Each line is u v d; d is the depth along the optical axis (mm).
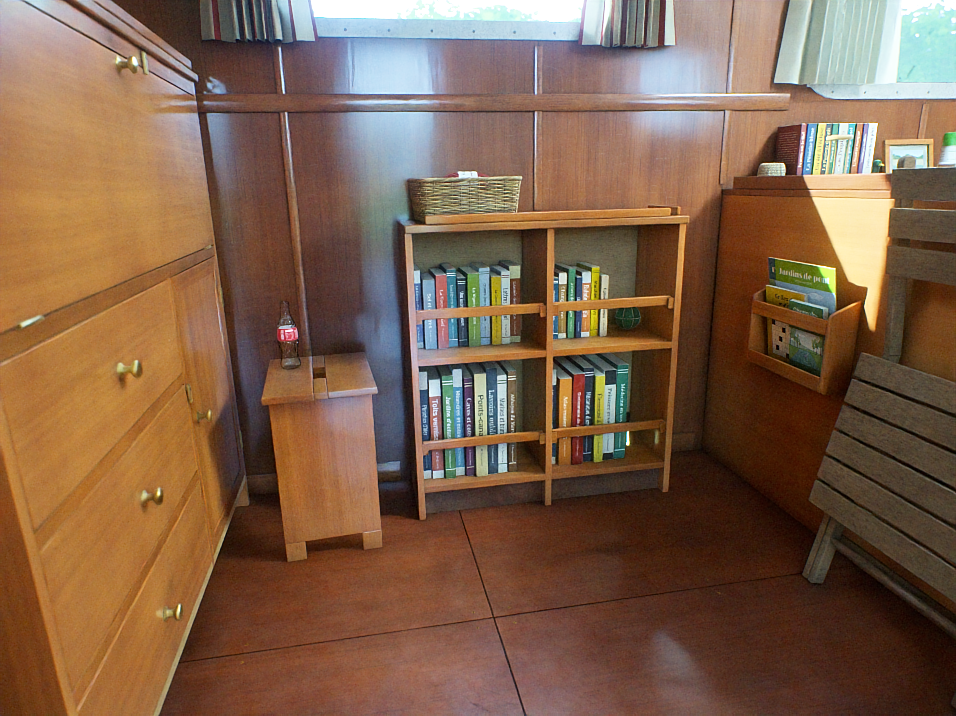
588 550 1574
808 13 1779
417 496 1750
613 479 1850
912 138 1991
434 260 1808
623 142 1827
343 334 1826
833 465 1367
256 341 1786
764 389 1786
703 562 1514
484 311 1627
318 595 1426
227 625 1336
